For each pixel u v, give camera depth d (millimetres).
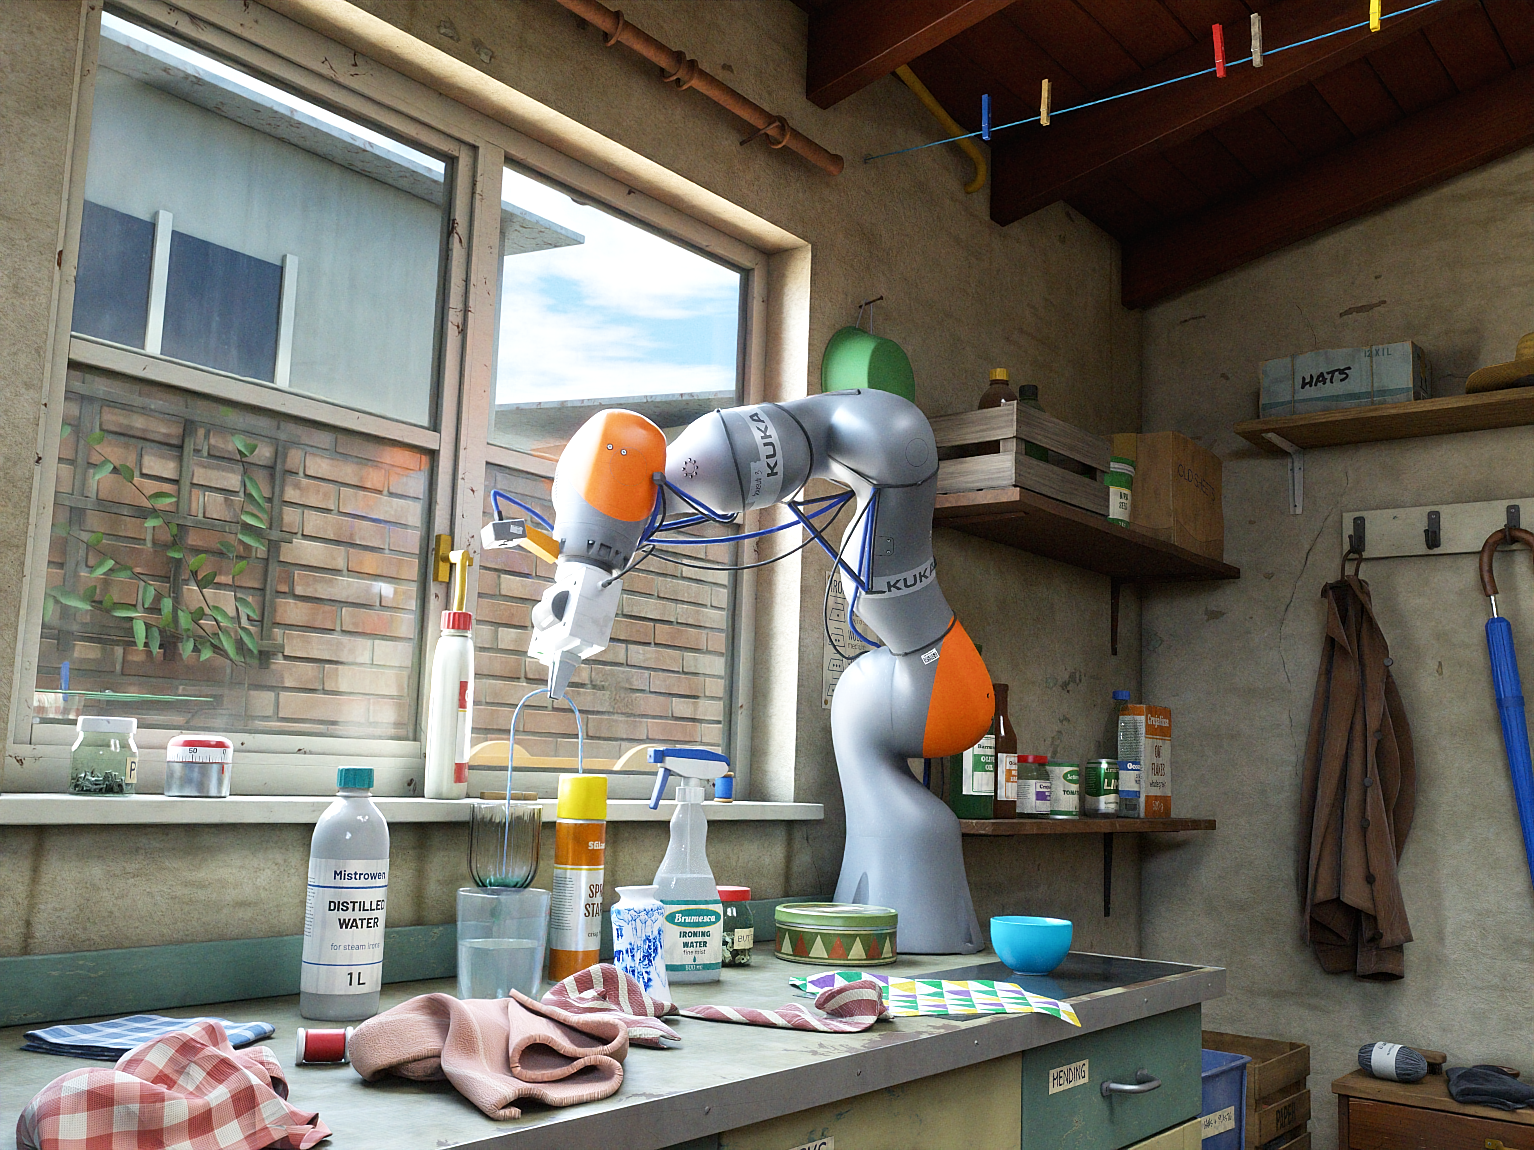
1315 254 3169
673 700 4440
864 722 2131
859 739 2136
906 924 2040
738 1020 1419
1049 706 2926
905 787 2122
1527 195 2919
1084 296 3156
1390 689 2926
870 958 1888
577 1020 1176
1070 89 2696
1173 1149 1888
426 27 1735
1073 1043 1679
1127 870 3180
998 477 2416
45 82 1366
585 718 4145
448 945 1661
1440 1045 2826
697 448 1875
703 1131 1123
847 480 1997
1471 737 2859
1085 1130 1692
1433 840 2879
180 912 1430
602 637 1700
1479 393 2723
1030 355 2939
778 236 2332
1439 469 2957
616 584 1724
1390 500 3009
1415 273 3034
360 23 1703
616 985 1389
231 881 1476
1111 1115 1749
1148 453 2939
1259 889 3075
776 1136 1235
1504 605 2852
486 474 3890
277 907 1516
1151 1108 1841
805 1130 1267
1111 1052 1757
